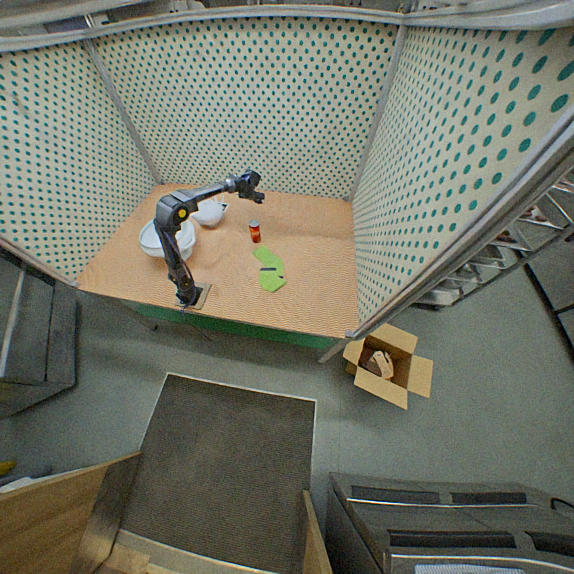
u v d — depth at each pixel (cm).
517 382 123.6
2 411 97.1
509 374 126.9
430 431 111.3
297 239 102.7
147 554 81.0
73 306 145.8
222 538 86.5
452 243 29.1
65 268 83.9
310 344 119.2
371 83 72.1
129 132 102.9
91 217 92.3
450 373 129.4
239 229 107.0
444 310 156.2
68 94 69.1
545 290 154.0
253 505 94.5
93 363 133.1
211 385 127.3
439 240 35.9
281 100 83.5
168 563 79.7
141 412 117.6
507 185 20.0
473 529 47.7
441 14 32.1
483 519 52.8
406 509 61.4
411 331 146.8
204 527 88.8
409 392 123.9
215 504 94.4
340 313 79.9
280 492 97.7
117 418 115.2
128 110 94.9
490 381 125.2
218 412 118.8
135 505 92.3
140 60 75.3
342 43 63.3
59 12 32.7
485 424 111.2
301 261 94.7
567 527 47.3
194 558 81.5
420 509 61.4
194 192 57.1
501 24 19.2
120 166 102.5
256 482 100.1
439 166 37.7
